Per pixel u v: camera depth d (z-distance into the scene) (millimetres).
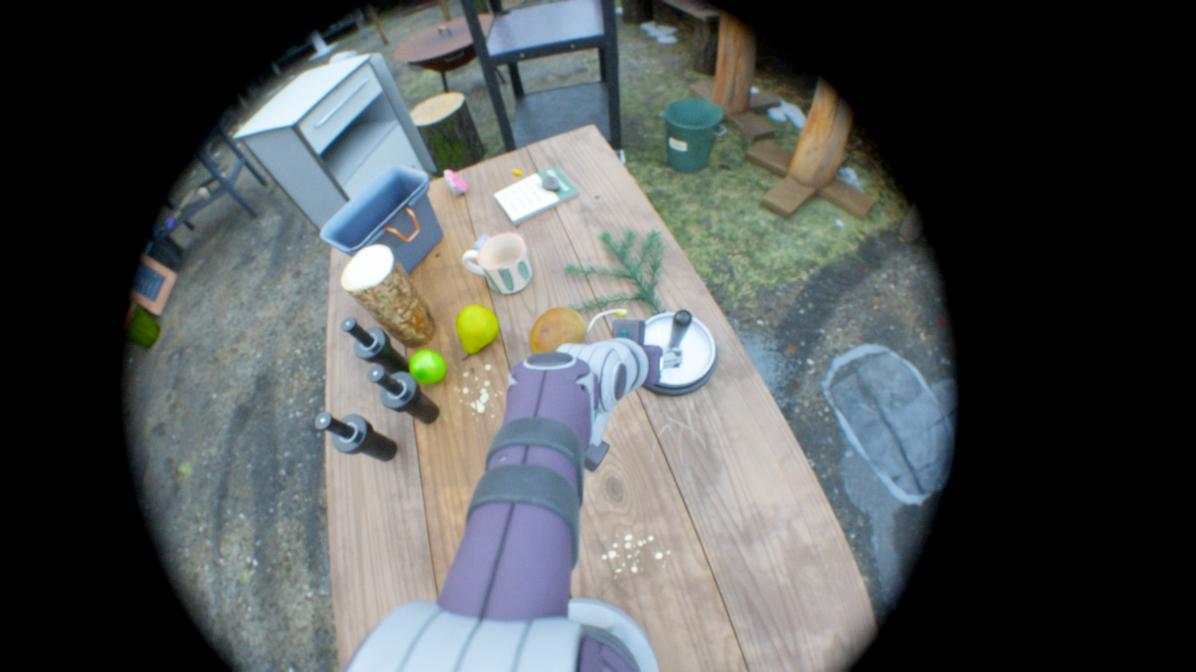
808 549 411
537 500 109
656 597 427
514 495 111
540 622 80
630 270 613
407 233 680
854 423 1133
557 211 733
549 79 2441
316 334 1804
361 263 538
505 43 1386
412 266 735
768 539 427
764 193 1606
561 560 100
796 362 1262
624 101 2140
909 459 1041
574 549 118
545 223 725
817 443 1137
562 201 740
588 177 760
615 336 305
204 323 2093
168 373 1988
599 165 770
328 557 1307
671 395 520
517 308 650
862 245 1400
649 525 463
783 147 1726
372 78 1208
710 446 488
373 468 576
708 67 2084
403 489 551
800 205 1511
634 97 2142
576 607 400
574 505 118
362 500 556
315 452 1512
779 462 461
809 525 422
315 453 1510
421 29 3688
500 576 89
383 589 493
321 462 1485
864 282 1330
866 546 978
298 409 1628
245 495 1496
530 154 835
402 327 597
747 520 441
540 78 2473
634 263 640
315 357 1739
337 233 662
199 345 2013
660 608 421
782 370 1262
